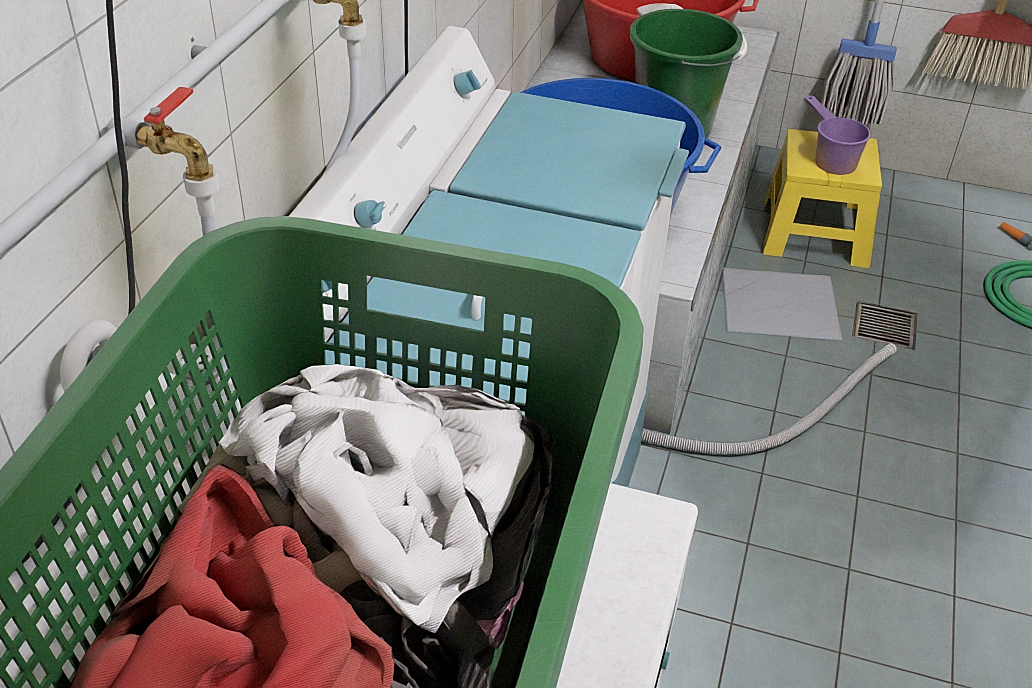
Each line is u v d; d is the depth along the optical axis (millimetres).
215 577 760
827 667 2046
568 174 1768
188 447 1052
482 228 1658
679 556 971
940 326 2796
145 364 820
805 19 3146
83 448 758
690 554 2233
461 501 776
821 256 3006
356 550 727
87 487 765
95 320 1220
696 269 2315
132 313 824
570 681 875
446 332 929
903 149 3297
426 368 953
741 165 2880
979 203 3222
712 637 2088
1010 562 2240
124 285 1316
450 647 765
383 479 778
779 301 2853
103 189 1236
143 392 820
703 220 2450
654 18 2664
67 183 1120
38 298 1168
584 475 715
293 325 962
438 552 744
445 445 806
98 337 1207
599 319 866
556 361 915
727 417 2531
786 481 2388
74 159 1175
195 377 887
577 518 688
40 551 956
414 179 1693
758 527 2291
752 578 2193
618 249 1627
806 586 2182
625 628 913
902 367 2676
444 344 936
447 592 750
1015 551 2262
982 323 2810
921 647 2084
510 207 1701
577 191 1732
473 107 1883
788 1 3129
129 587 825
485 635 774
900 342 2753
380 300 1523
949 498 2365
